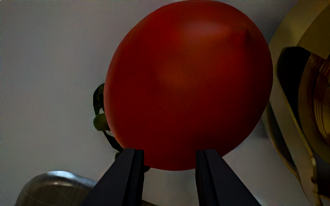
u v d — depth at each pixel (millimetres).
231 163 200
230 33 118
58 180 197
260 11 179
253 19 179
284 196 207
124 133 137
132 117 130
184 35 120
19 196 201
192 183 203
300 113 179
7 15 175
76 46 181
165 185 203
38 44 180
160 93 122
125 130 135
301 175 139
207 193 76
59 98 188
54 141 194
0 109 188
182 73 118
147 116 127
